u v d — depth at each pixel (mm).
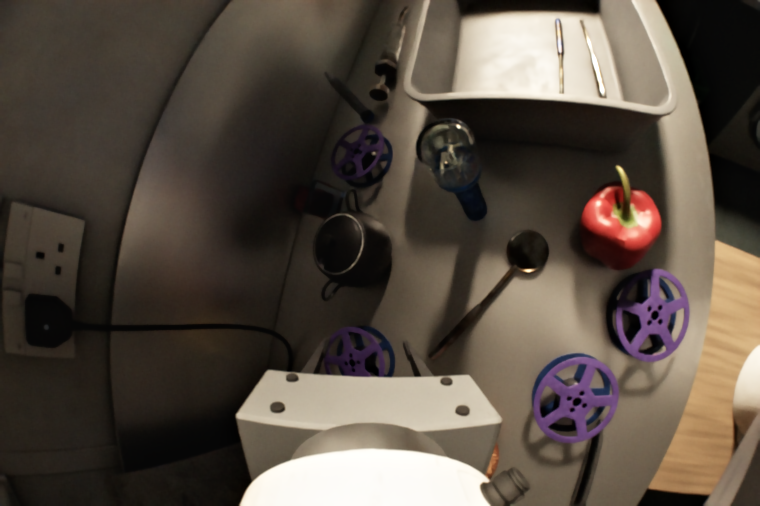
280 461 85
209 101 265
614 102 159
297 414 90
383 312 352
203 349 323
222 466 267
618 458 181
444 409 99
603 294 233
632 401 192
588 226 204
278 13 297
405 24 428
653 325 177
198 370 316
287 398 100
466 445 89
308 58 375
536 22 299
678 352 174
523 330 269
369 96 430
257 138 343
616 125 188
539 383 247
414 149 370
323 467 53
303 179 438
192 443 303
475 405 101
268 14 284
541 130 253
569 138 248
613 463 183
